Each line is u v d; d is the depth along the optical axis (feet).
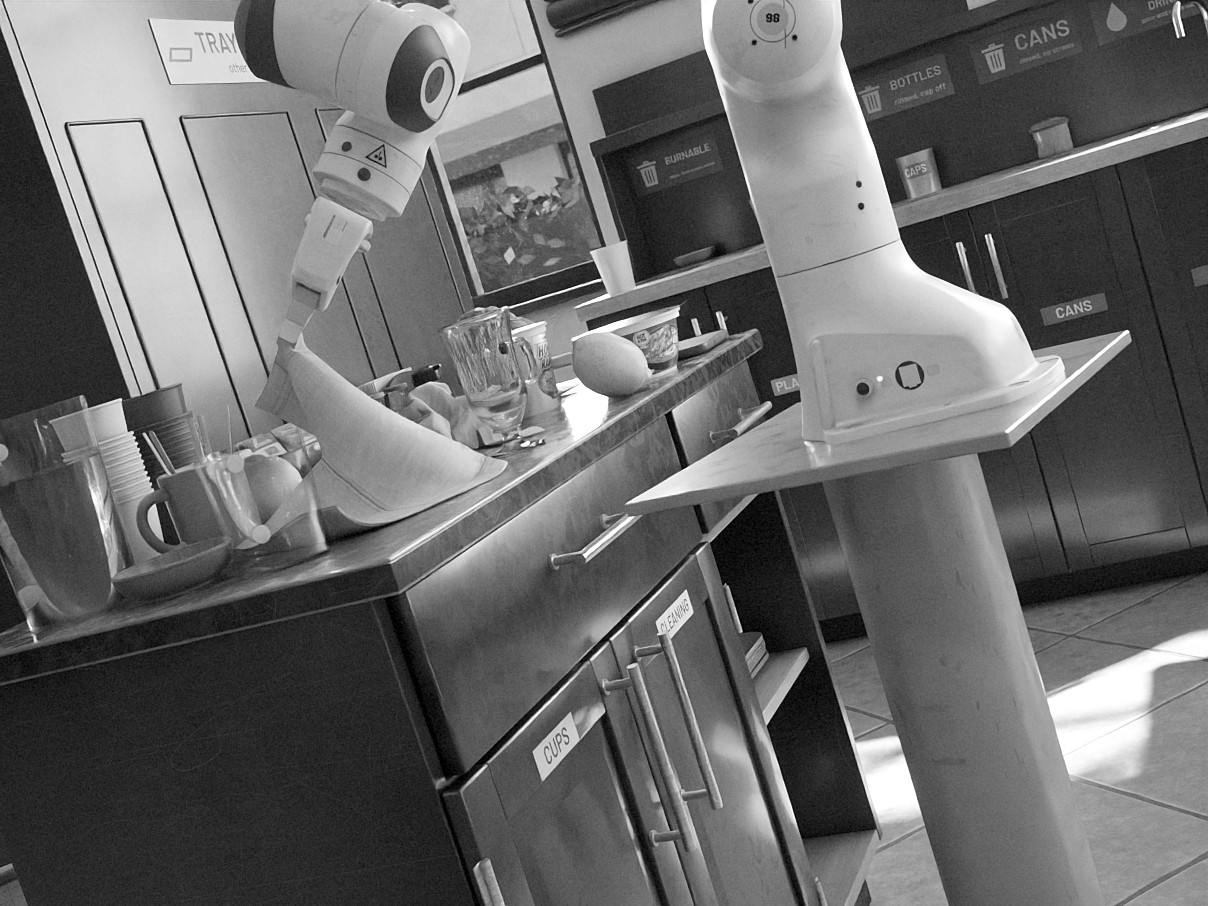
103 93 5.974
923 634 4.212
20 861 4.583
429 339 7.853
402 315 7.662
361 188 4.433
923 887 7.421
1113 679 9.258
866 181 4.116
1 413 5.946
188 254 6.209
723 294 11.196
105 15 6.099
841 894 6.806
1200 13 10.967
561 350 13.670
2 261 5.779
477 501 4.341
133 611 4.324
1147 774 7.864
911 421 4.000
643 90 12.763
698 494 4.073
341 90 4.228
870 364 4.088
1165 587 10.598
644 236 13.047
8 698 4.452
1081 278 10.306
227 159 6.620
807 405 4.265
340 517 4.348
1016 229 10.383
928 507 4.149
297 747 4.123
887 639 4.292
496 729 4.232
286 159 7.041
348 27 4.170
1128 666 9.387
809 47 3.827
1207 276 10.024
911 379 4.056
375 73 4.162
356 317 7.248
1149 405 10.336
